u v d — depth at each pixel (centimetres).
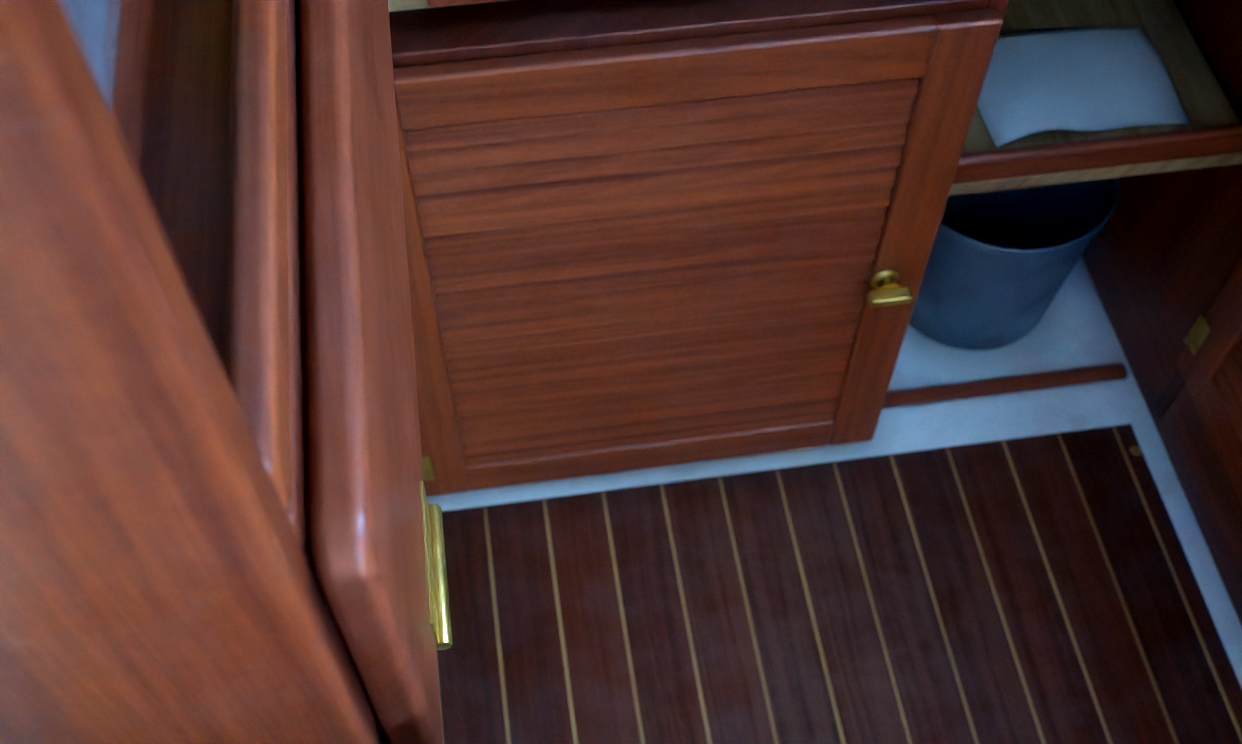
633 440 137.3
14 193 14.8
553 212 106.0
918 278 120.0
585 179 103.6
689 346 124.8
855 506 142.6
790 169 105.8
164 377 18.0
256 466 21.6
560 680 131.7
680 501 142.8
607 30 93.2
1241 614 134.9
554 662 132.7
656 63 93.7
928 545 140.1
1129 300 150.8
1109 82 125.6
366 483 25.8
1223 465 134.9
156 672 25.8
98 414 18.5
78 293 16.3
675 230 110.4
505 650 133.4
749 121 100.8
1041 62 126.2
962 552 139.7
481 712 129.8
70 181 14.7
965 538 140.6
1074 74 126.1
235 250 26.0
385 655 28.3
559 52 93.2
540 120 97.5
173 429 19.0
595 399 129.4
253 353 24.6
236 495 20.8
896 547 139.9
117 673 25.6
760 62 95.1
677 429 136.3
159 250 17.0
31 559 21.5
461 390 125.2
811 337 126.3
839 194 109.6
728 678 131.9
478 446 133.8
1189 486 142.3
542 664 132.6
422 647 33.0
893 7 94.9
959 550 139.8
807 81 97.4
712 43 93.7
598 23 93.6
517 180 102.1
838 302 122.3
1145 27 130.2
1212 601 136.8
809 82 97.5
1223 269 130.0
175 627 24.3
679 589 137.1
